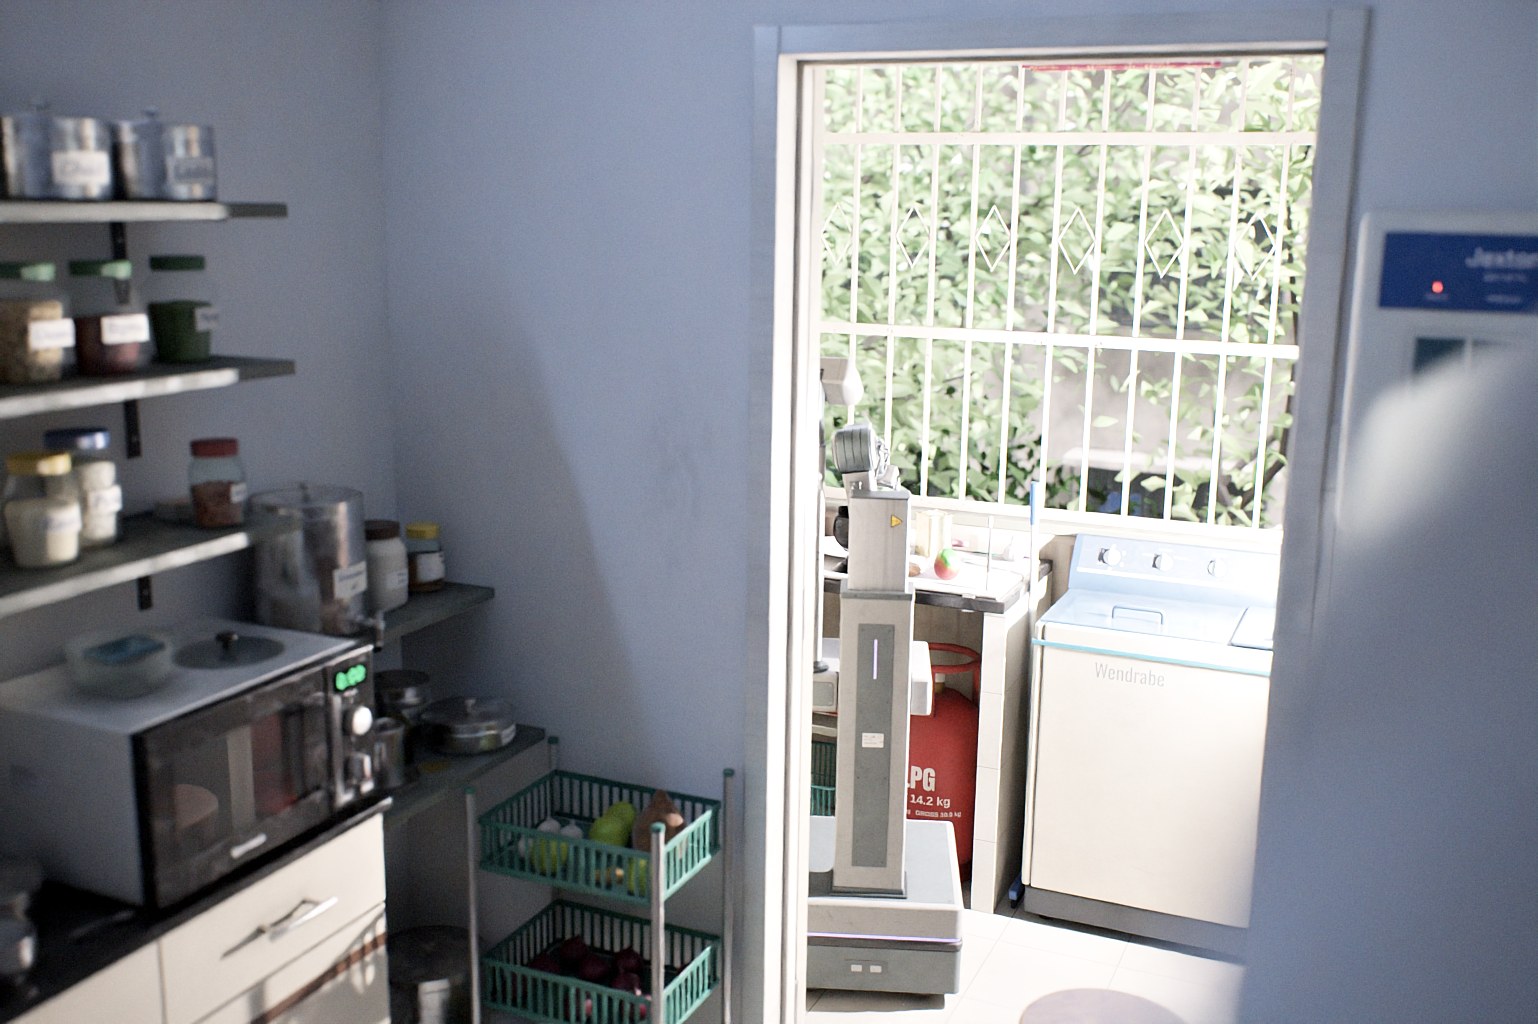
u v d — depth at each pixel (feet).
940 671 13.012
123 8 7.519
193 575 8.322
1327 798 0.684
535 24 8.832
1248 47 7.368
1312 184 7.488
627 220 8.824
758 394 8.636
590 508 9.292
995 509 13.950
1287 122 12.345
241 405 8.530
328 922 7.730
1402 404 2.114
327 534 8.300
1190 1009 0.554
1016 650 12.720
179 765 6.685
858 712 11.052
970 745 13.064
